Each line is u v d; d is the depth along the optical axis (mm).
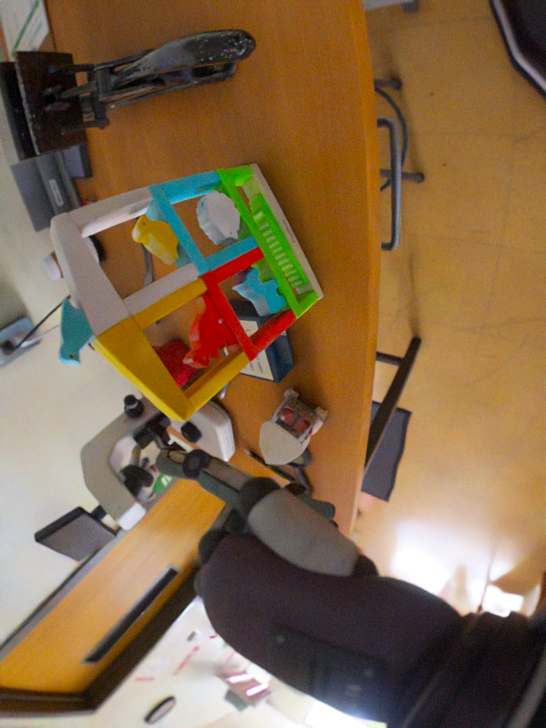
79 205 435
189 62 140
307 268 263
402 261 896
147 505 1041
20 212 502
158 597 1394
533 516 1092
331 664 66
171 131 254
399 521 1838
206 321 191
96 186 386
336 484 483
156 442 590
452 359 981
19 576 645
